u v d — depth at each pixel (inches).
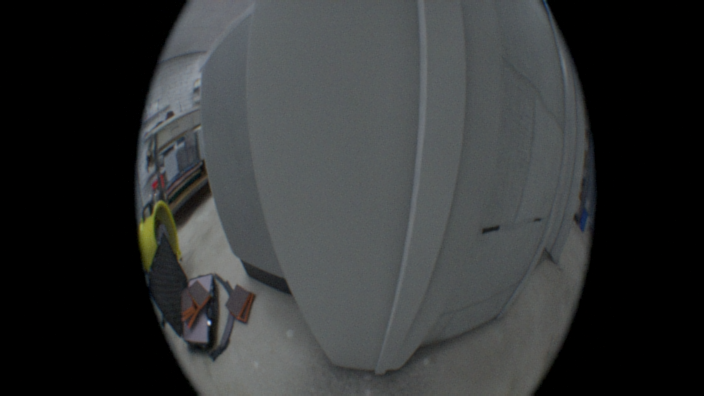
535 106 3.76
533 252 7.95
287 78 3.06
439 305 5.90
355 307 6.08
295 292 6.18
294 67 2.96
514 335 8.31
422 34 2.33
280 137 3.63
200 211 31.56
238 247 17.12
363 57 2.87
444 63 2.35
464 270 8.23
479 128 3.13
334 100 3.26
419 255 4.09
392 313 5.70
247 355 9.17
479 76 2.63
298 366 11.02
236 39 7.10
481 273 8.43
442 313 10.32
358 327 6.93
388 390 9.64
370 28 2.59
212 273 15.77
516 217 6.56
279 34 2.57
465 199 3.89
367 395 9.26
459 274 5.39
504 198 6.19
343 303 6.03
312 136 3.59
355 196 4.09
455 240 4.43
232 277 18.16
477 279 8.67
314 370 11.13
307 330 15.32
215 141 11.14
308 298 6.22
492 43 2.11
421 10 2.07
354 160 3.75
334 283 5.51
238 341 10.00
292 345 13.08
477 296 9.64
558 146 3.67
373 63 2.91
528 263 8.56
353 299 5.83
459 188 3.79
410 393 8.91
